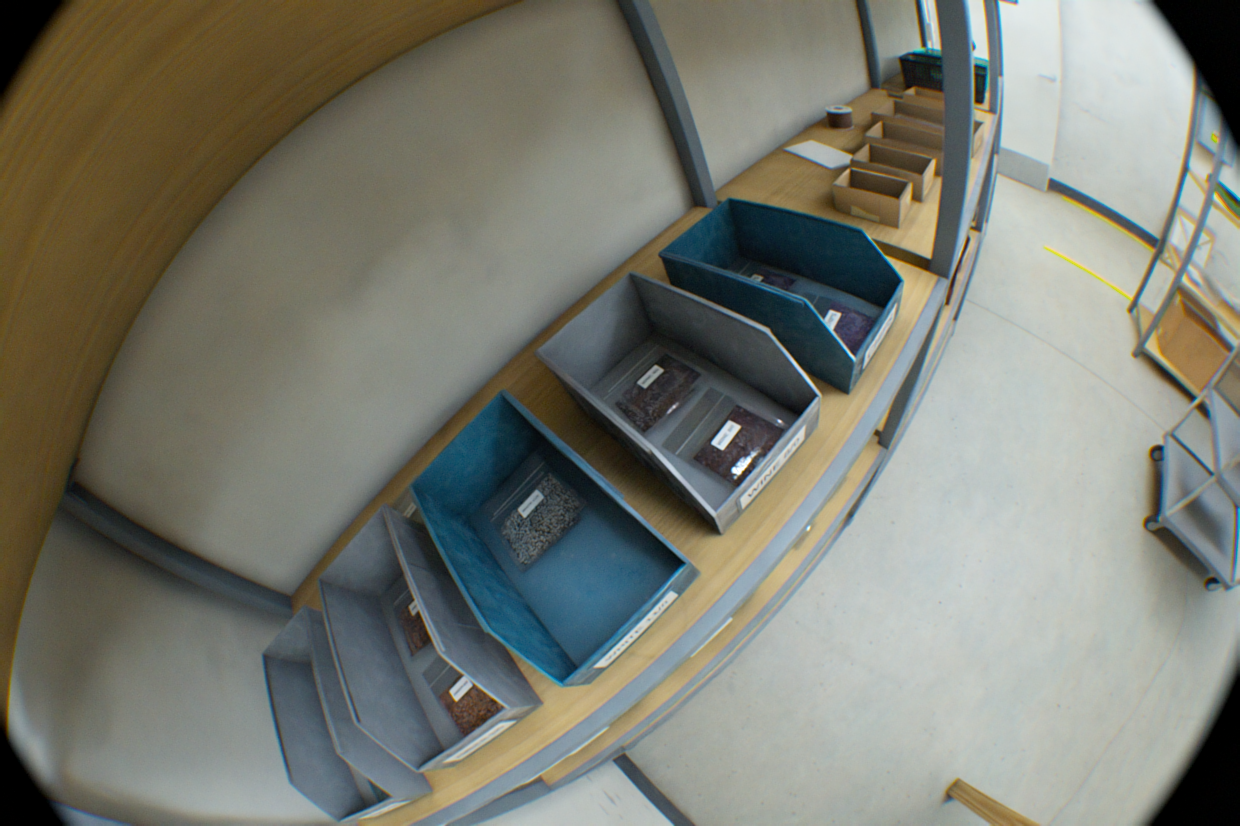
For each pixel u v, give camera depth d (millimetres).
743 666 1016
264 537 428
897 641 847
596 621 312
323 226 329
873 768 636
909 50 865
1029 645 577
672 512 349
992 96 481
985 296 1294
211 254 251
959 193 262
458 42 296
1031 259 1231
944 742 569
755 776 777
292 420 403
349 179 321
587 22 357
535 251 520
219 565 381
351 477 498
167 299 230
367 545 368
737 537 312
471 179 411
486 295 509
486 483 425
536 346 572
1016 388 1030
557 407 483
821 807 624
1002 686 562
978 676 634
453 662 244
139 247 121
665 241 608
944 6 113
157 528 288
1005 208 1476
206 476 336
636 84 455
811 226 372
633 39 405
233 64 70
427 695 315
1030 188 1445
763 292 336
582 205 524
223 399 326
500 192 443
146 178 76
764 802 708
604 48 395
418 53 279
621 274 597
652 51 406
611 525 361
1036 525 763
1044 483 807
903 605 900
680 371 418
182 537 324
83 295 73
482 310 516
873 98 749
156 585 265
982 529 880
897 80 819
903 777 566
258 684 326
